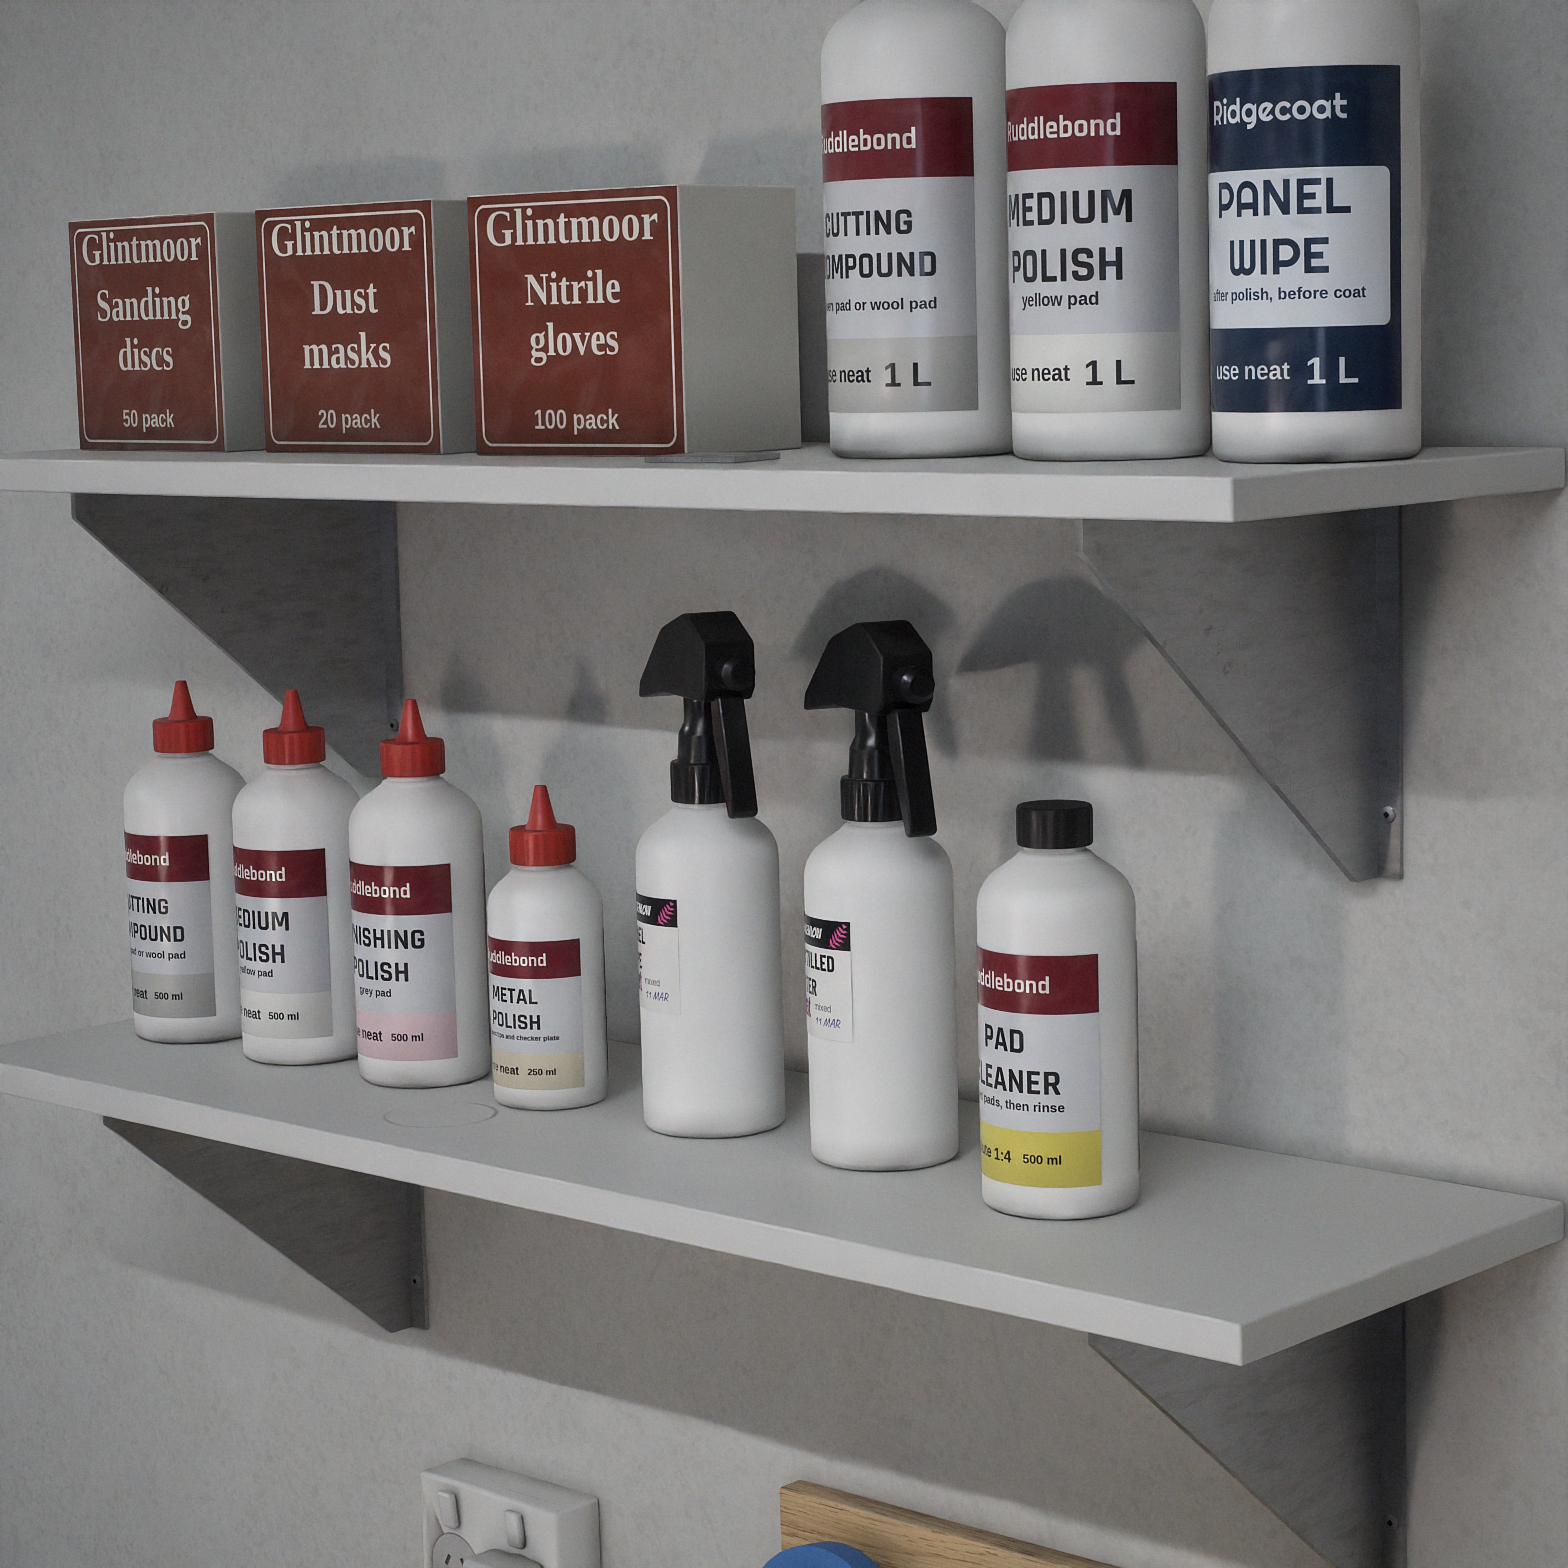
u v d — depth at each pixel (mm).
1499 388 1597
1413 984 1664
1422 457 1517
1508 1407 1654
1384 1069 1680
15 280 2346
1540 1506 1648
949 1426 1895
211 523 2030
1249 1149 1734
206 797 2039
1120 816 1770
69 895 2383
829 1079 1710
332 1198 2130
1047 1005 1593
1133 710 1757
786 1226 1612
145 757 2308
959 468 1529
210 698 2255
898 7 1615
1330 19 1457
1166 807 1750
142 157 2241
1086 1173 1603
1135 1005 1619
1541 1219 1606
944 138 1611
